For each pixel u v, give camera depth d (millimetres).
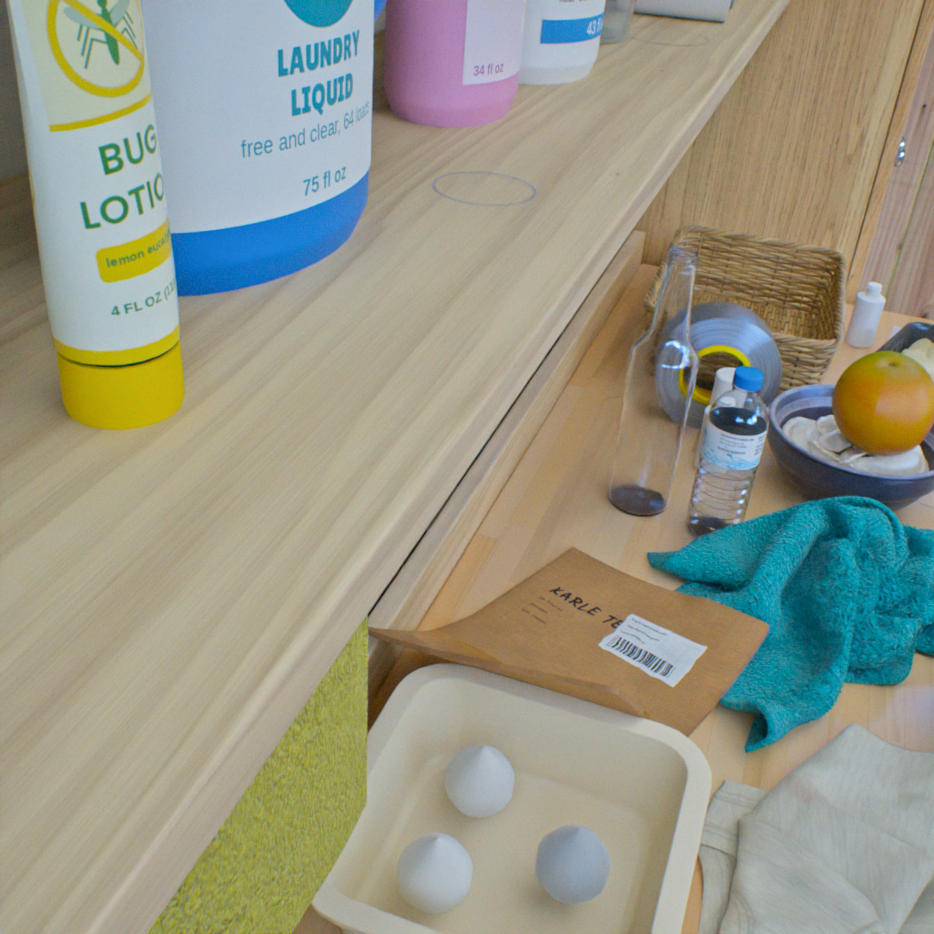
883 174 1505
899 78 1438
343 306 401
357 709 466
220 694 230
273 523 283
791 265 1609
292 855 431
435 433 328
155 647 240
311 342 374
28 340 360
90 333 297
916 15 1396
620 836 740
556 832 673
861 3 1410
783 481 1156
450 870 644
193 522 281
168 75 349
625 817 753
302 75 381
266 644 244
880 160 1508
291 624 250
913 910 701
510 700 759
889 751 827
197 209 376
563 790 767
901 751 827
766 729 833
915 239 2295
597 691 706
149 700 227
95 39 266
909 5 1393
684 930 687
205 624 248
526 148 594
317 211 416
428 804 751
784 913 672
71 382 311
